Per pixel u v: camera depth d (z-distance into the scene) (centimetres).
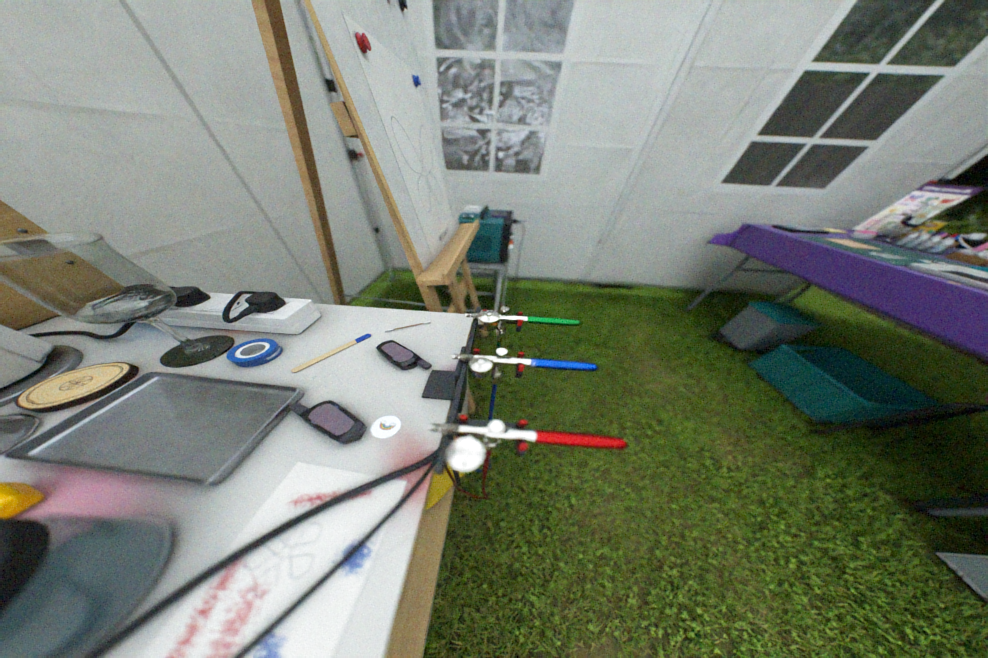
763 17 90.1
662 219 149.7
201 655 13.9
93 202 53.5
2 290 34.2
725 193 135.9
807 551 69.2
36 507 19.1
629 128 117.6
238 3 74.9
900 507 79.2
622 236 160.1
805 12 88.5
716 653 54.1
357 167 137.2
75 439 23.3
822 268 98.9
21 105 44.5
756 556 67.9
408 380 31.1
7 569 11.2
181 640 14.3
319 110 110.0
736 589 62.3
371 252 168.6
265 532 18.4
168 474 21.1
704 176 130.5
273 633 14.6
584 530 70.5
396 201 41.9
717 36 94.2
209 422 25.2
